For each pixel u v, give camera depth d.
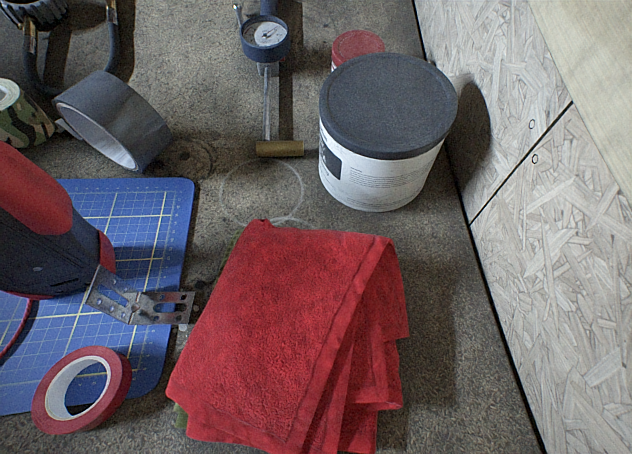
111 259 0.352
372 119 0.335
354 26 0.562
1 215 0.255
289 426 0.283
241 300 0.299
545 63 0.281
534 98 0.292
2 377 0.330
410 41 0.543
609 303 0.233
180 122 0.472
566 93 0.260
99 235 0.348
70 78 0.507
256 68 0.521
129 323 0.344
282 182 0.426
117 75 0.512
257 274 0.310
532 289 0.300
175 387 0.302
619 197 0.222
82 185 0.421
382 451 0.300
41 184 0.264
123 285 0.332
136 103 0.374
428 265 0.374
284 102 0.490
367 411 0.296
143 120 0.378
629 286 0.220
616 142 0.203
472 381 0.323
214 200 0.415
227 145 0.454
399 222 0.398
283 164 0.439
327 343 0.288
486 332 0.342
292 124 0.471
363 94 0.351
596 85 0.215
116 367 0.311
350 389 0.288
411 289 0.361
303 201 0.413
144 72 0.515
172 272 0.369
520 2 0.315
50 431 0.293
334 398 0.283
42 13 0.533
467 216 0.405
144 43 0.543
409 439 0.304
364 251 0.321
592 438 0.259
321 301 0.303
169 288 0.361
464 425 0.309
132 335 0.341
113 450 0.305
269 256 0.316
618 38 0.204
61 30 0.551
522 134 0.306
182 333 0.344
